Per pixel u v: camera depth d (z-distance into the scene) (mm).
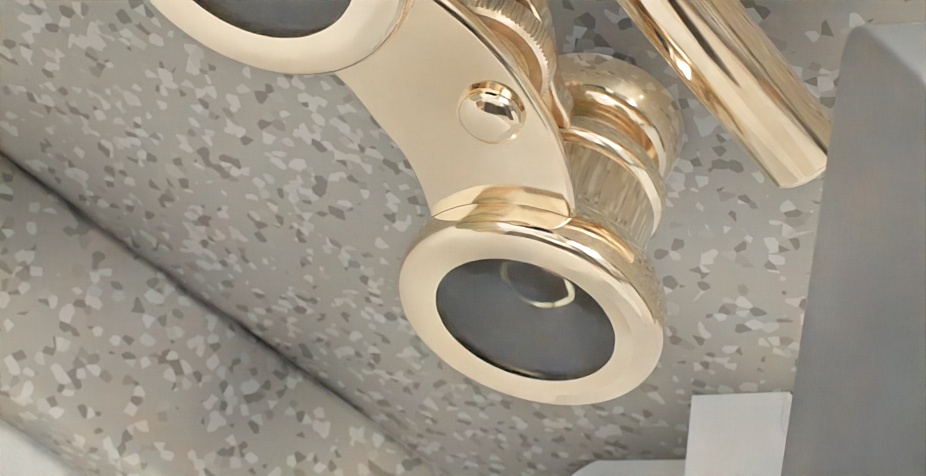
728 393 229
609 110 177
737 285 207
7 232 240
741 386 226
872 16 162
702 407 230
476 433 267
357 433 271
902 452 82
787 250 198
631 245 156
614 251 154
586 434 254
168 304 255
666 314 161
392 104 149
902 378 82
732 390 228
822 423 102
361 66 146
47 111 233
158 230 249
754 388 226
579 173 166
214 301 262
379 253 232
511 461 270
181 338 254
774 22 168
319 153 217
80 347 240
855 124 90
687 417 239
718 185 193
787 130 155
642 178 172
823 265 100
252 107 214
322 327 256
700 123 185
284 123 214
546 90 155
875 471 88
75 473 249
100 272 249
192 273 257
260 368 262
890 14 161
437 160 154
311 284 246
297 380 267
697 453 227
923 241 77
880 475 87
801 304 206
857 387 92
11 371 231
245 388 258
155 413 244
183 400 249
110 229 255
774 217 194
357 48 138
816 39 168
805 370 107
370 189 220
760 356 219
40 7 212
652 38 152
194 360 254
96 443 236
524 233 152
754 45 151
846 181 92
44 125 236
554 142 146
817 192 187
